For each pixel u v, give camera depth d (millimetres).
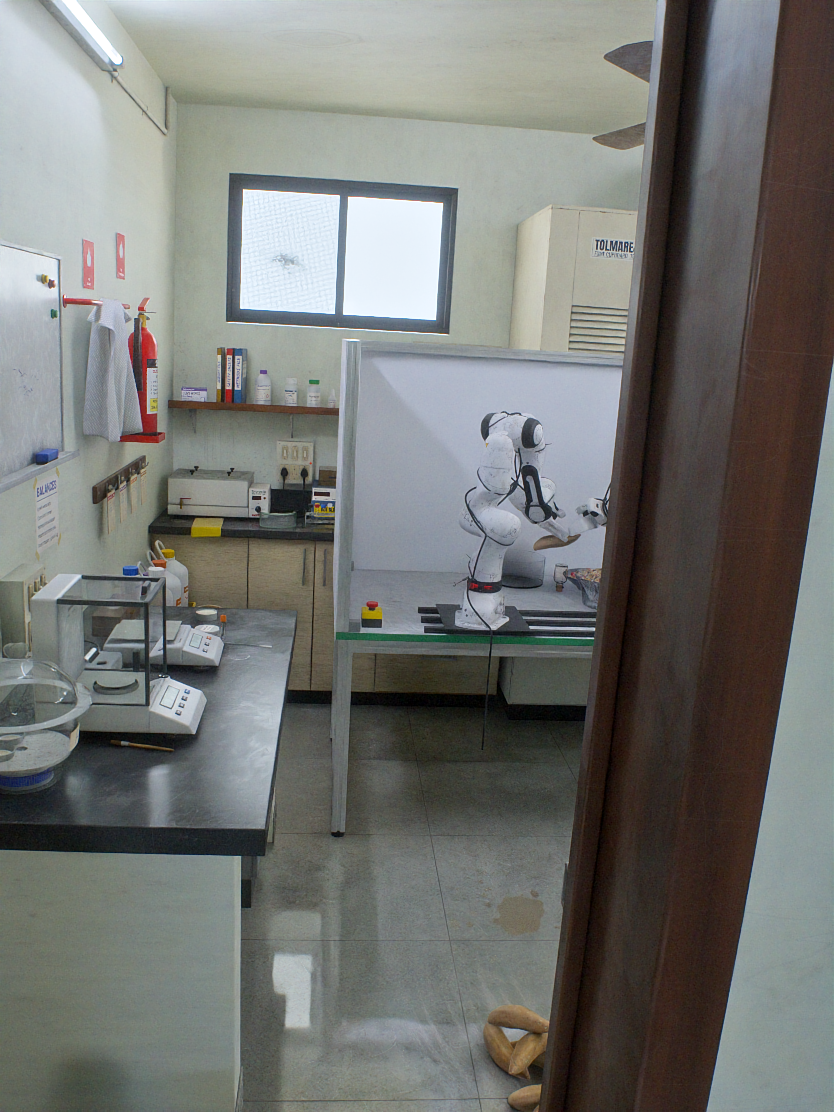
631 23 2857
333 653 3970
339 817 3255
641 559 467
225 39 3264
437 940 2725
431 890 2976
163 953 1843
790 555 377
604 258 3838
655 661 441
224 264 4445
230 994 1877
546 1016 2428
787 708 398
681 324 422
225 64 3585
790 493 371
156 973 1853
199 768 1990
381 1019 2385
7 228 2175
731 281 369
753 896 419
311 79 3749
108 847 1746
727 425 369
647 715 449
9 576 2269
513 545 3947
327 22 3030
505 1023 2266
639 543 471
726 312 373
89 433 2947
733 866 410
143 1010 1871
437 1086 2171
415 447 3813
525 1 2733
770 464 368
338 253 4484
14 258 2202
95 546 3162
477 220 4487
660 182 435
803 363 359
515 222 4503
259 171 4357
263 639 2847
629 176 4492
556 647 3166
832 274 352
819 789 409
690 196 415
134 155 3459
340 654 3103
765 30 341
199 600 4190
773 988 433
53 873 1783
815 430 366
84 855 1779
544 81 3580
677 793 406
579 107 3941
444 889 2985
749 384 359
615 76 3445
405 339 4595
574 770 3889
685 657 404
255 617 3059
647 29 2900
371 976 2549
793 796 409
